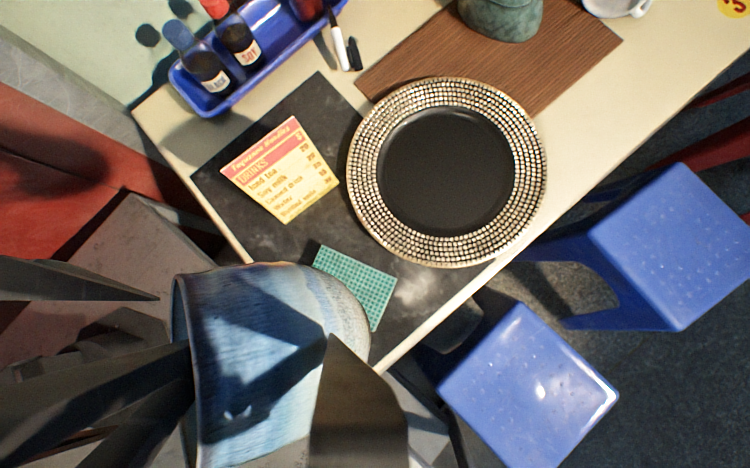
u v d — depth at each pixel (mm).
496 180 484
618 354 1092
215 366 115
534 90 504
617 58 505
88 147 576
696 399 1052
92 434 149
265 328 128
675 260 698
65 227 669
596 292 1128
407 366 1143
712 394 1050
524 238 475
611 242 712
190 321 118
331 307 150
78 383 82
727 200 1139
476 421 678
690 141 1181
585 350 1102
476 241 466
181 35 429
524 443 667
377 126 503
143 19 512
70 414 76
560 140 493
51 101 471
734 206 1134
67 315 612
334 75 542
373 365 463
